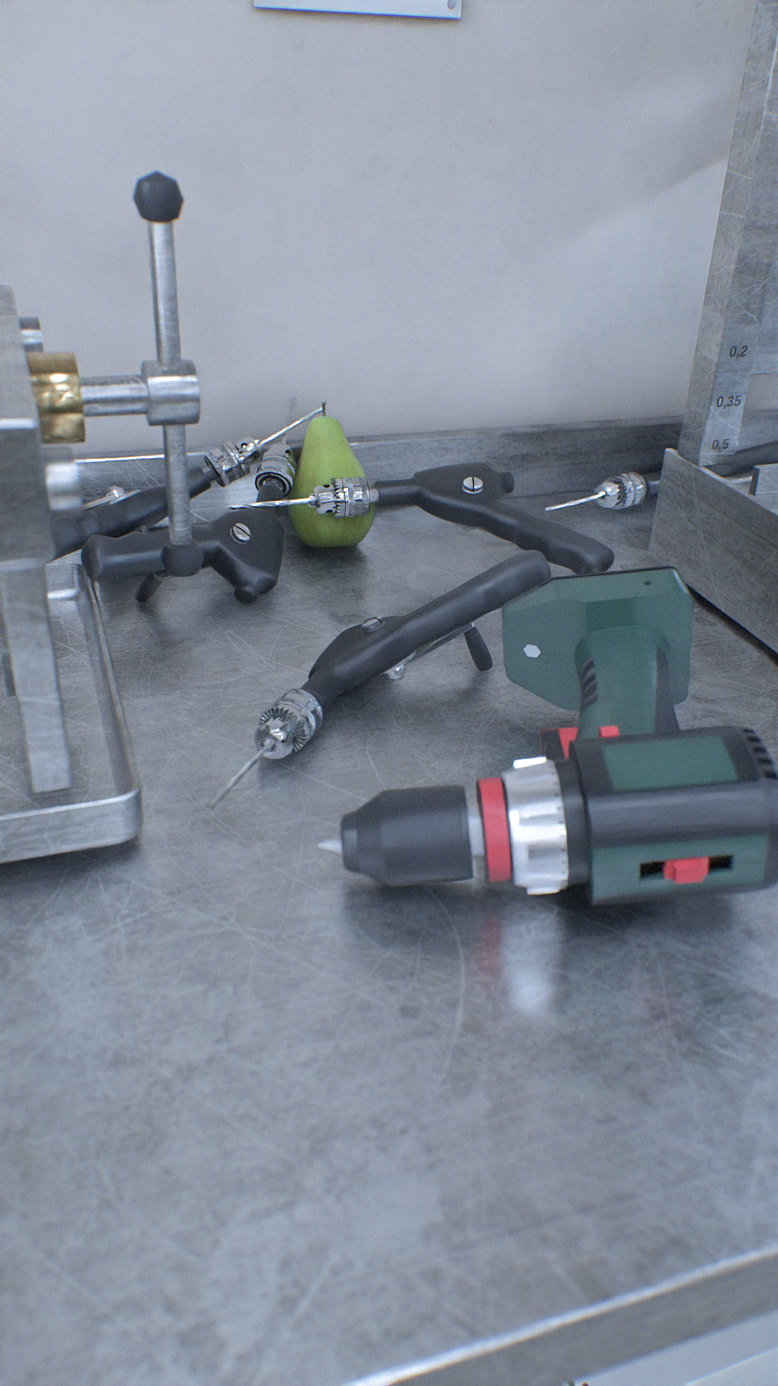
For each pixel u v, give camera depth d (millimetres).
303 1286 348
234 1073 419
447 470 820
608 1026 446
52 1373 324
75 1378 323
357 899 507
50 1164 382
